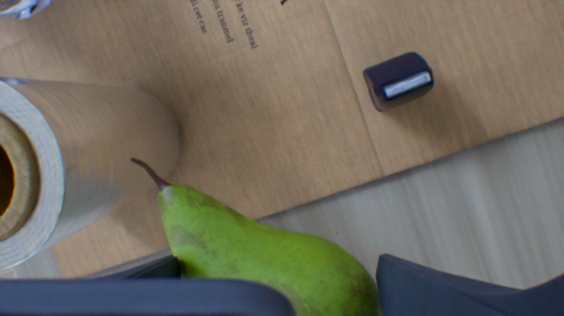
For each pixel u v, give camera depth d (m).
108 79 0.262
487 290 0.087
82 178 0.151
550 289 0.061
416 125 0.247
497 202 0.252
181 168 0.264
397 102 0.221
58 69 0.264
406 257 0.261
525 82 0.239
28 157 0.138
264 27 0.249
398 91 0.208
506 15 0.236
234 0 0.249
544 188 0.248
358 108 0.249
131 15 0.256
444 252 0.258
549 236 0.251
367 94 0.248
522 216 0.251
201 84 0.257
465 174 0.252
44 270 0.285
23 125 0.139
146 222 0.270
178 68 0.257
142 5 0.255
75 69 0.263
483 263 0.256
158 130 0.225
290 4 0.246
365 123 0.250
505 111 0.242
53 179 0.140
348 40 0.246
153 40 0.257
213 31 0.253
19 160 0.138
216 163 0.261
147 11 0.255
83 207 0.157
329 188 0.256
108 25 0.258
